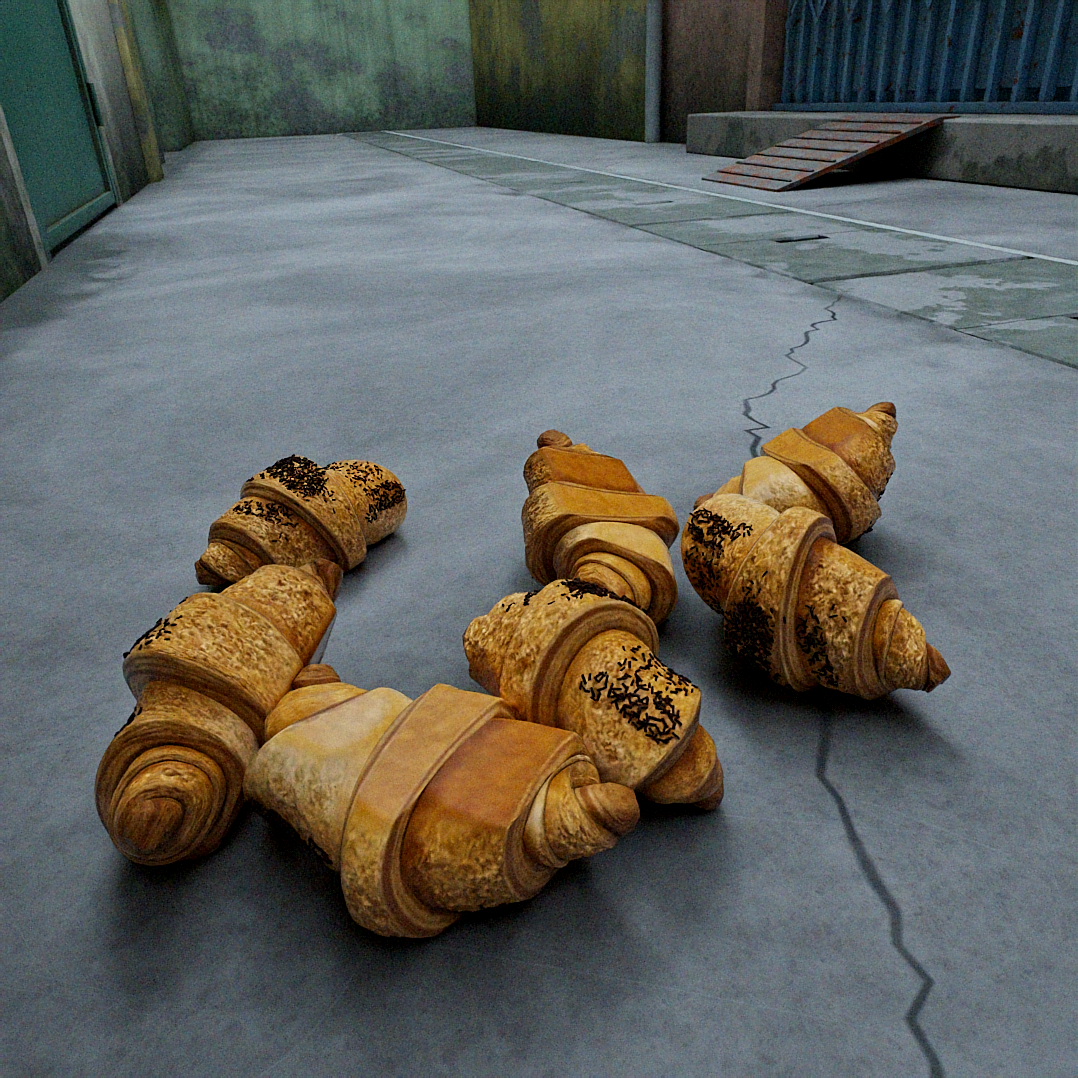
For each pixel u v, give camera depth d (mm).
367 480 504
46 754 363
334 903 290
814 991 255
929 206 1792
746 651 363
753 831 311
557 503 418
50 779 349
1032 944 266
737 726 362
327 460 649
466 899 256
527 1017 251
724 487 483
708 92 3772
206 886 298
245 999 260
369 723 276
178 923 285
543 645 299
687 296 1110
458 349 920
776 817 317
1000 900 281
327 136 6647
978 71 2522
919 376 778
